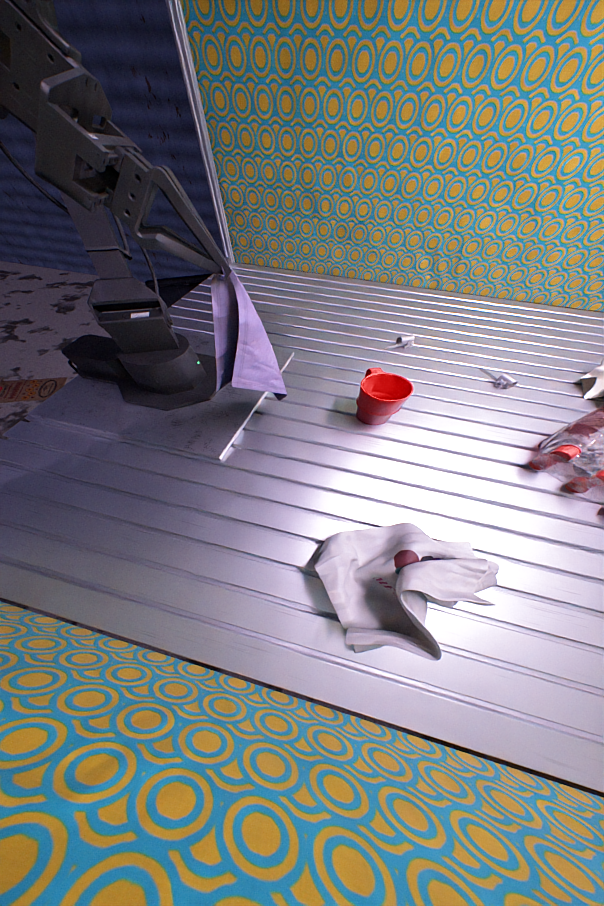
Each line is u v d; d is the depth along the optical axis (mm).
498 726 261
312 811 147
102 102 169
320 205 625
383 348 583
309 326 622
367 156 535
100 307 368
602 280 624
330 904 107
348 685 275
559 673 284
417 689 275
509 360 570
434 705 268
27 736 146
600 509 387
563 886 142
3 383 1719
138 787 134
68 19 1239
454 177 532
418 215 598
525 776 238
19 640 238
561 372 550
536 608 316
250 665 282
